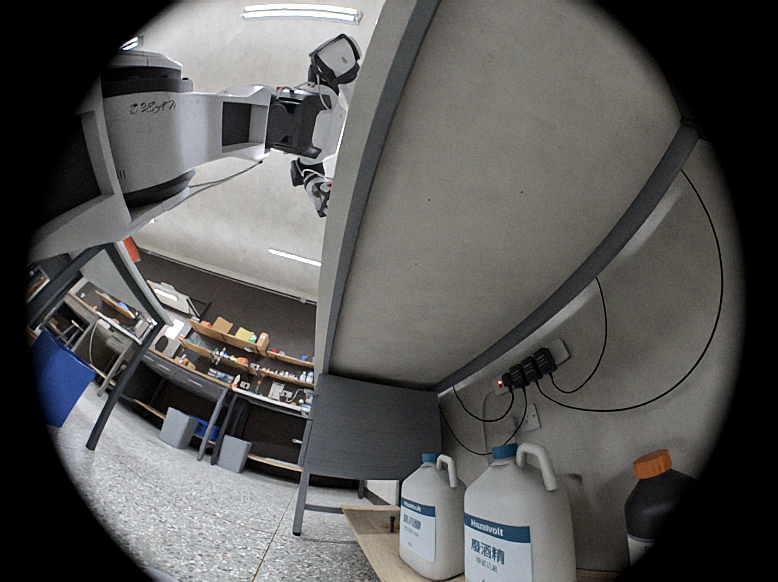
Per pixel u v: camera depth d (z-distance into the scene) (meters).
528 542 0.090
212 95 0.123
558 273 0.324
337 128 0.565
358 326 0.487
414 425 0.610
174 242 2.412
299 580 0.190
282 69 1.011
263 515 0.520
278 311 2.849
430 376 0.706
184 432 0.983
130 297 0.555
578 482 0.193
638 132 0.099
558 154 0.176
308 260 2.670
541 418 0.353
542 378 0.395
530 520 0.108
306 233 2.388
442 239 0.301
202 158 0.167
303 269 2.835
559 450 0.271
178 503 0.283
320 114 0.439
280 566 0.225
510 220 0.263
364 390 0.647
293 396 2.112
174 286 2.296
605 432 0.195
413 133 0.194
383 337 0.518
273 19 0.602
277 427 1.795
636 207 0.172
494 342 0.517
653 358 0.153
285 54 0.903
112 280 0.465
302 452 0.445
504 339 0.485
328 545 0.413
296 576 0.202
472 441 0.543
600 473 0.163
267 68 0.973
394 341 0.530
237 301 2.667
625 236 0.200
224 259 2.717
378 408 0.617
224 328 2.158
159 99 0.062
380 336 0.515
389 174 0.234
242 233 2.370
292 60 0.961
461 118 0.173
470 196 0.246
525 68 0.110
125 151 0.065
